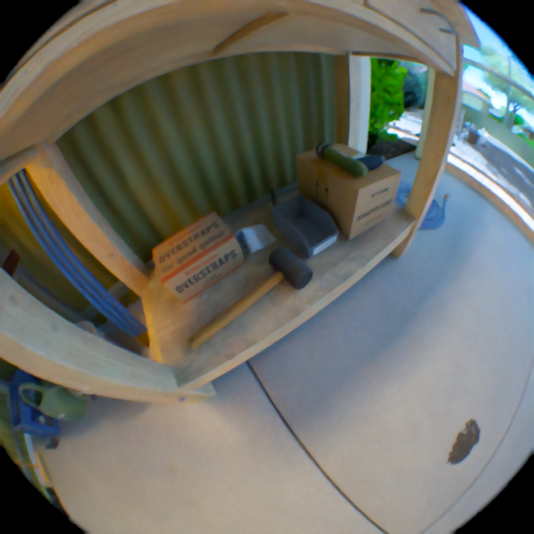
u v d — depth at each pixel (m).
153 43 0.096
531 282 0.385
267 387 0.507
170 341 0.411
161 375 0.315
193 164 0.524
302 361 0.540
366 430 0.373
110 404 0.476
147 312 0.492
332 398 0.456
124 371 0.221
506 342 0.335
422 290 0.592
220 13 0.077
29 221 0.219
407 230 0.546
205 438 0.418
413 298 0.583
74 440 0.317
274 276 0.438
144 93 0.294
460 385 0.348
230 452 0.388
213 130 0.475
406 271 0.654
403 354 0.481
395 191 0.461
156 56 0.143
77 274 0.370
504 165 1.316
